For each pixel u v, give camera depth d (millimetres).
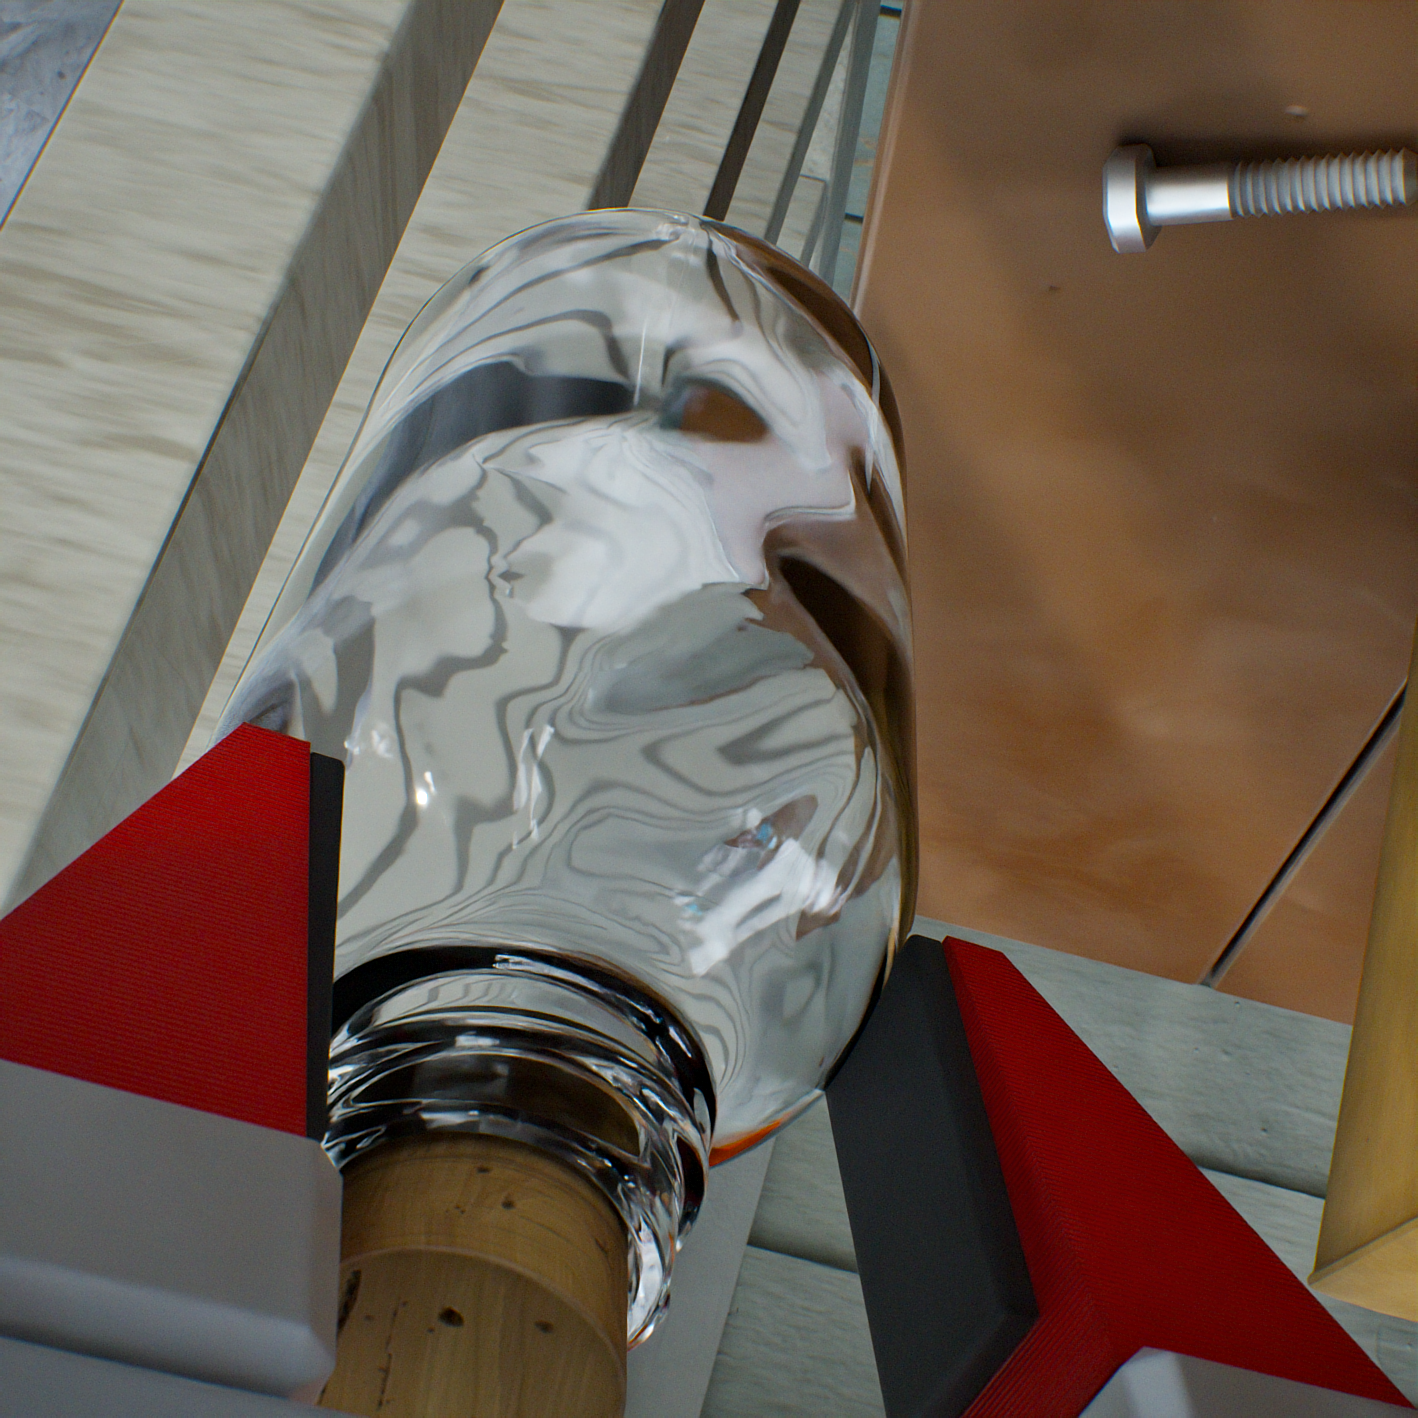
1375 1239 311
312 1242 83
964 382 384
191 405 241
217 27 265
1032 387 381
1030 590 434
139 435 239
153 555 233
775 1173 1278
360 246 272
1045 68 319
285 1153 86
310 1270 82
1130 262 349
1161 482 394
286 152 257
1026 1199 112
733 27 599
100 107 258
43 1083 83
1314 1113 1310
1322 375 360
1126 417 381
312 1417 70
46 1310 77
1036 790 502
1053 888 541
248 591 265
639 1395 1213
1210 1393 97
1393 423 366
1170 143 325
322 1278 83
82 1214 79
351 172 260
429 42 277
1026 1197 112
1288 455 379
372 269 280
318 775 117
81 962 95
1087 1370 103
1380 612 412
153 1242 80
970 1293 110
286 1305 80
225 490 246
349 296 274
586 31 431
